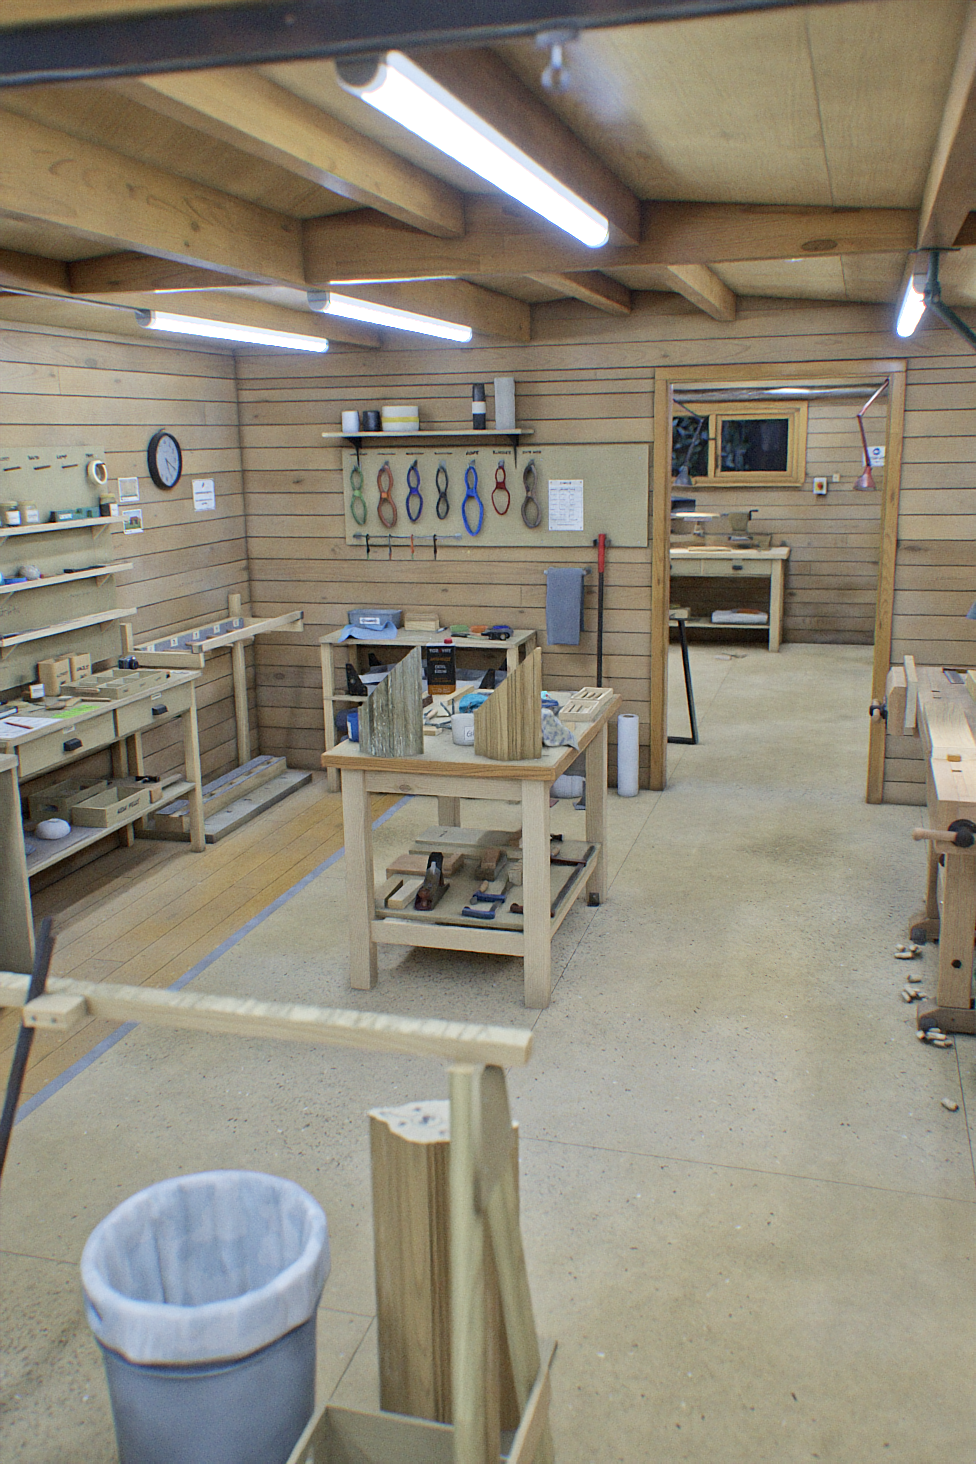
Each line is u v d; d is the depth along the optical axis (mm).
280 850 5568
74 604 5153
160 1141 3290
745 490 10501
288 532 6631
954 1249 2812
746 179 2922
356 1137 3288
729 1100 3436
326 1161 3183
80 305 4615
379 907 4193
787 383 10227
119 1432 2100
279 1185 2273
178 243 2960
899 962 4299
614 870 5238
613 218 2995
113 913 4868
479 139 1985
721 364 5857
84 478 5181
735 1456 2262
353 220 3548
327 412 6425
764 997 4050
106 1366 2081
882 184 2862
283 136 2388
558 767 3800
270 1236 2301
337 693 6410
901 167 2661
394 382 6295
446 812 4967
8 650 4722
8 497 4729
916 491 5744
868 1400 2386
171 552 5978
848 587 10449
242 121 2233
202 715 6333
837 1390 2411
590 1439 2303
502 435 6205
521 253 3442
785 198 3134
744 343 5805
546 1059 3675
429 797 6336
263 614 6776
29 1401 2423
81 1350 2552
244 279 3673
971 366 5571
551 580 6169
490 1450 2144
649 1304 2648
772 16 1730
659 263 3351
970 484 5677
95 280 3801
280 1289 2003
